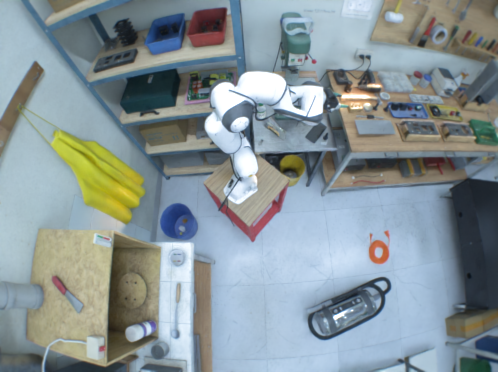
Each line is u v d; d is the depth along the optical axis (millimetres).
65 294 612
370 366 1392
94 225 1113
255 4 1022
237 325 1613
